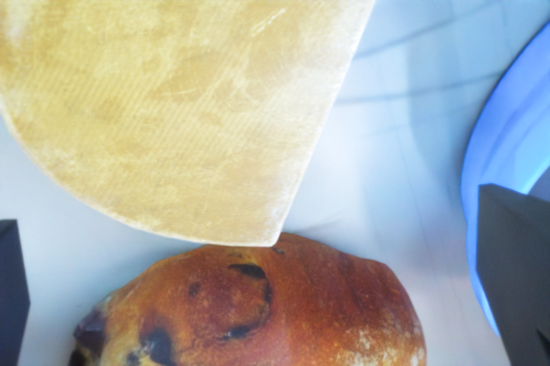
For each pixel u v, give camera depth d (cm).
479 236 12.5
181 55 21.3
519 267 11.3
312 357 29.8
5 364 11.6
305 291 30.4
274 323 29.7
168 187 24.3
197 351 29.6
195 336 29.6
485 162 29.6
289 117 23.5
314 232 32.7
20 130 22.0
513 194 11.9
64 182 23.5
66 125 22.1
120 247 30.8
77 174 23.4
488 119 29.4
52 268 30.7
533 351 11.1
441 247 35.1
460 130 30.7
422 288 36.8
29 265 30.3
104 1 20.0
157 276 30.5
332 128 29.2
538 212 11.2
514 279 11.5
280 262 30.7
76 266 30.9
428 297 37.4
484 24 27.6
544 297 10.7
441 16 26.9
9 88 21.1
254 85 22.4
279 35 21.5
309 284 30.6
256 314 29.7
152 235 30.7
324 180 30.8
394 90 28.6
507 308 11.8
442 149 31.1
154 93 22.0
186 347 29.7
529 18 27.8
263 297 30.0
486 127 29.5
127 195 24.2
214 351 29.4
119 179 23.8
